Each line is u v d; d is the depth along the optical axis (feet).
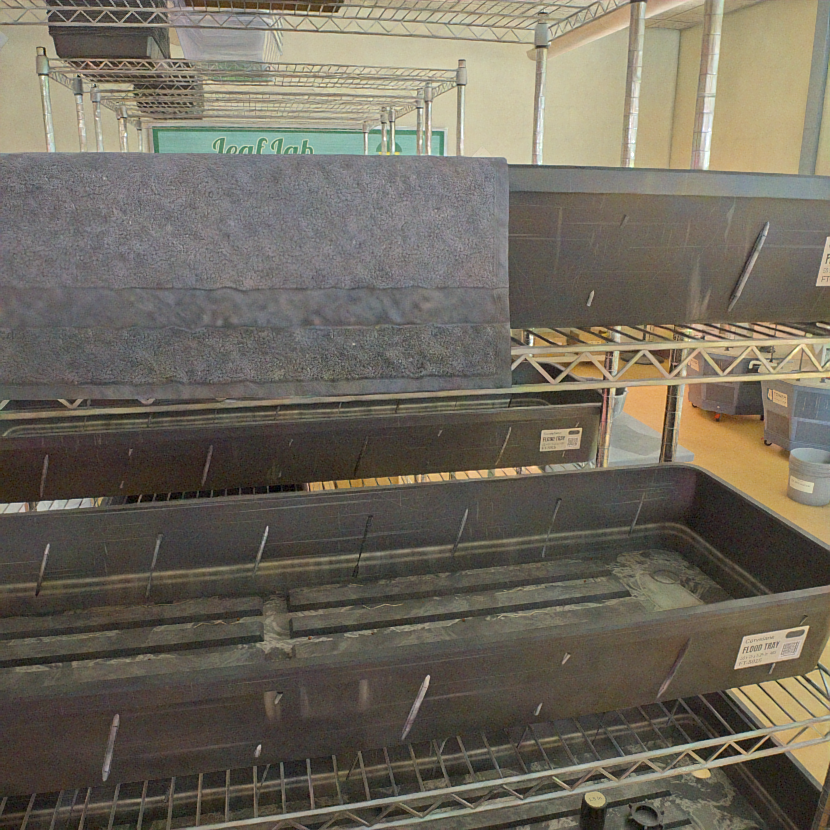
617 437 6.920
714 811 3.506
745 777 3.622
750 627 2.442
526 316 1.971
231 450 4.218
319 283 1.657
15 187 1.506
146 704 1.940
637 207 1.908
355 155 1.664
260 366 1.623
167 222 1.574
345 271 1.668
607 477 3.492
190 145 18.554
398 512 3.282
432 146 19.896
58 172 1.518
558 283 1.952
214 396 1.604
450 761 3.752
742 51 17.885
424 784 3.696
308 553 3.222
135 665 2.622
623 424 7.313
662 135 21.270
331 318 1.664
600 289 1.985
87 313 1.556
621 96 20.662
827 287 2.142
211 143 18.651
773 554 2.962
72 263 1.546
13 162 1.502
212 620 2.961
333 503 3.212
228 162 1.593
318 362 1.651
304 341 1.648
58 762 2.028
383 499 3.260
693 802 3.565
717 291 2.066
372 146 19.554
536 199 1.838
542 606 3.079
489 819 3.448
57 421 5.031
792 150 16.464
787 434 13.541
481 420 4.426
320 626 2.889
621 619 2.258
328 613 2.981
